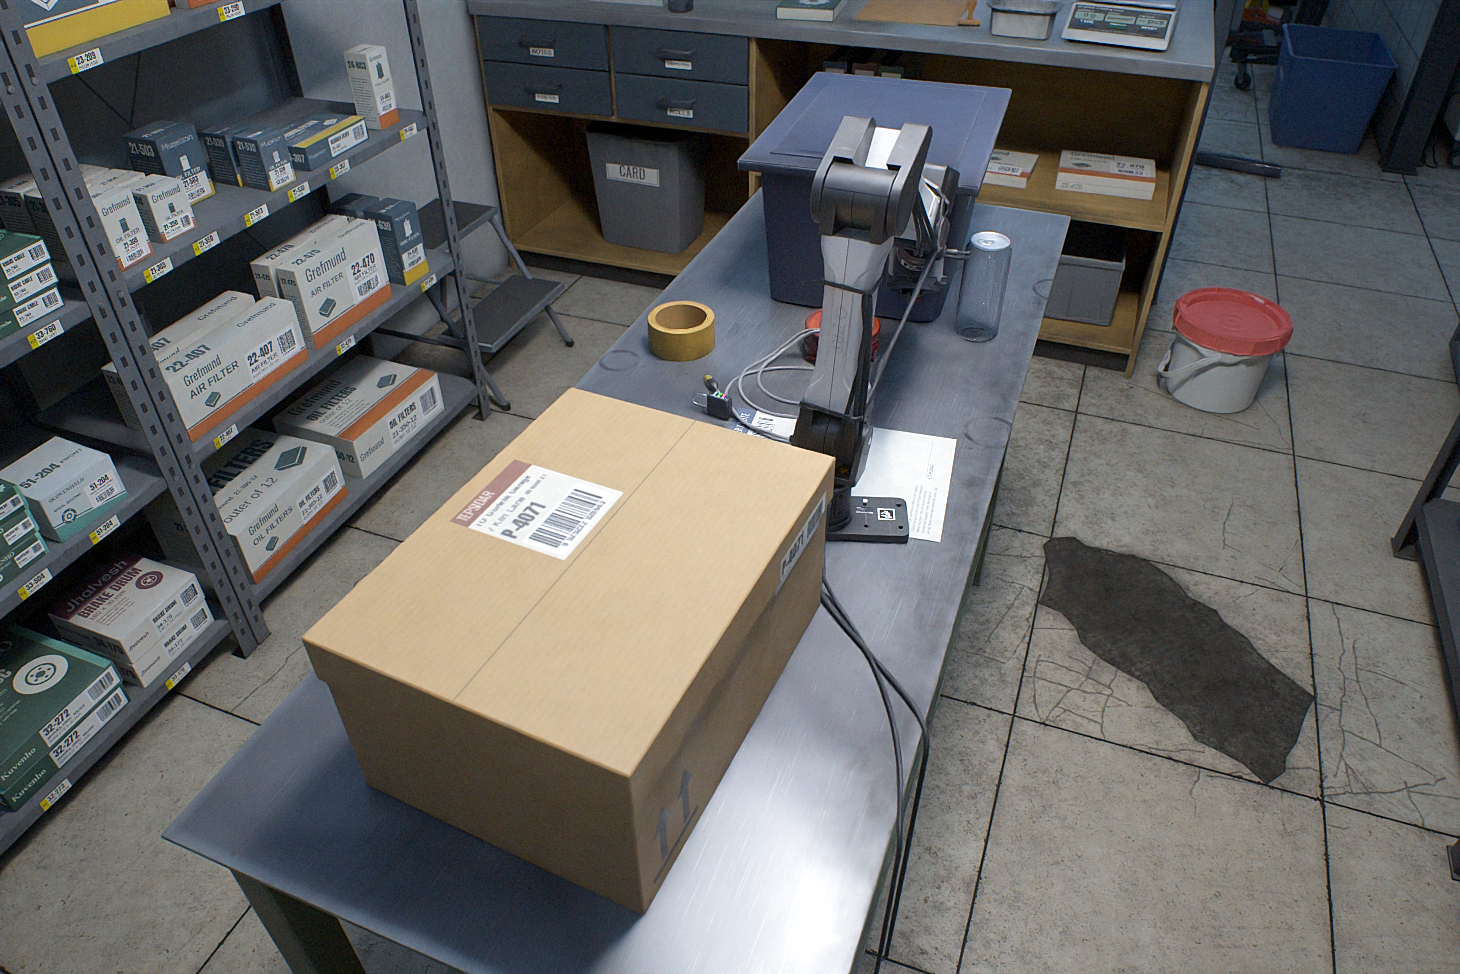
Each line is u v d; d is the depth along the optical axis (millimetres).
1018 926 1710
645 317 1585
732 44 2918
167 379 1913
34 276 1601
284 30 2447
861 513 1178
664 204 3473
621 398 1402
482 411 2935
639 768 691
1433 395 2984
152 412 1846
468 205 3094
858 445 1091
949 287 1649
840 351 1052
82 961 1677
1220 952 1662
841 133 1008
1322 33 4834
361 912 808
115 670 1928
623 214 3564
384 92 2296
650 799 741
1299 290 3525
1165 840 1833
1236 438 2824
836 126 1553
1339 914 1707
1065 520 2556
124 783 1967
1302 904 1725
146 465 1937
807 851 847
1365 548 2450
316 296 2229
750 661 888
